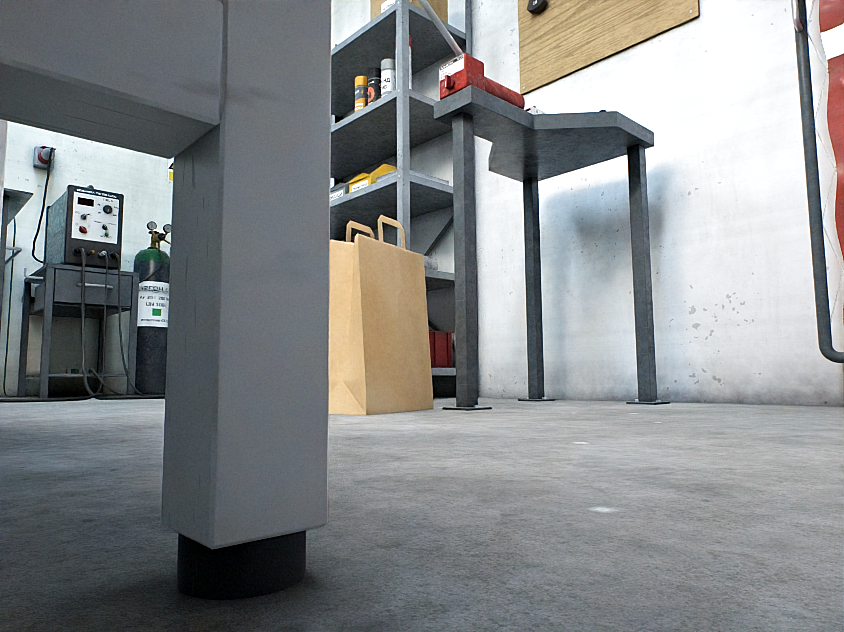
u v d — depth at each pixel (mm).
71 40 191
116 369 3455
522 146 1813
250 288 227
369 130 2627
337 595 220
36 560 266
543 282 2244
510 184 2394
